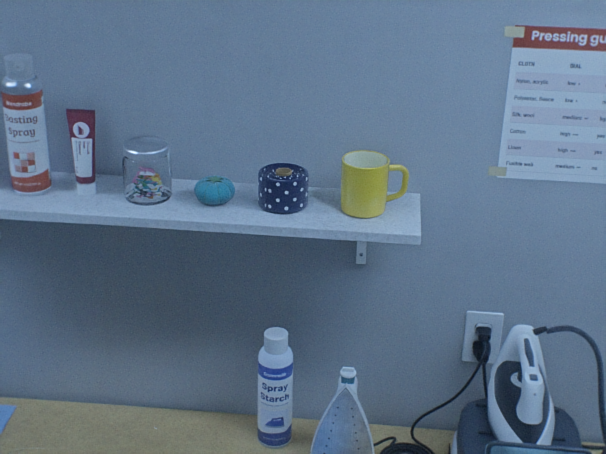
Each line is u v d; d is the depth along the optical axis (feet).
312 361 6.695
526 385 5.576
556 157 5.906
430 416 6.796
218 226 5.689
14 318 6.765
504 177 5.991
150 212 5.775
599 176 5.933
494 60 5.697
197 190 5.818
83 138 5.810
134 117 6.055
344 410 5.813
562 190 6.000
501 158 5.941
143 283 6.555
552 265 6.221
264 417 6.484
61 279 6.599
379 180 5.664
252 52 5.809
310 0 5.647
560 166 5.928
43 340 6.821
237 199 5.954
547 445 5.277
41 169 5.898
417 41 5.691
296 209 5.782
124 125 6.083
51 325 6.763
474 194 6.064
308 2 5.653
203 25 5.768
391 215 5.809
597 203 6.015
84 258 6.514
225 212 5.796
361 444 5.906
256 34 5.761
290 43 5.765
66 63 5.946
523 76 5.714
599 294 6.277
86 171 5.875
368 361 6.653
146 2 5.741
